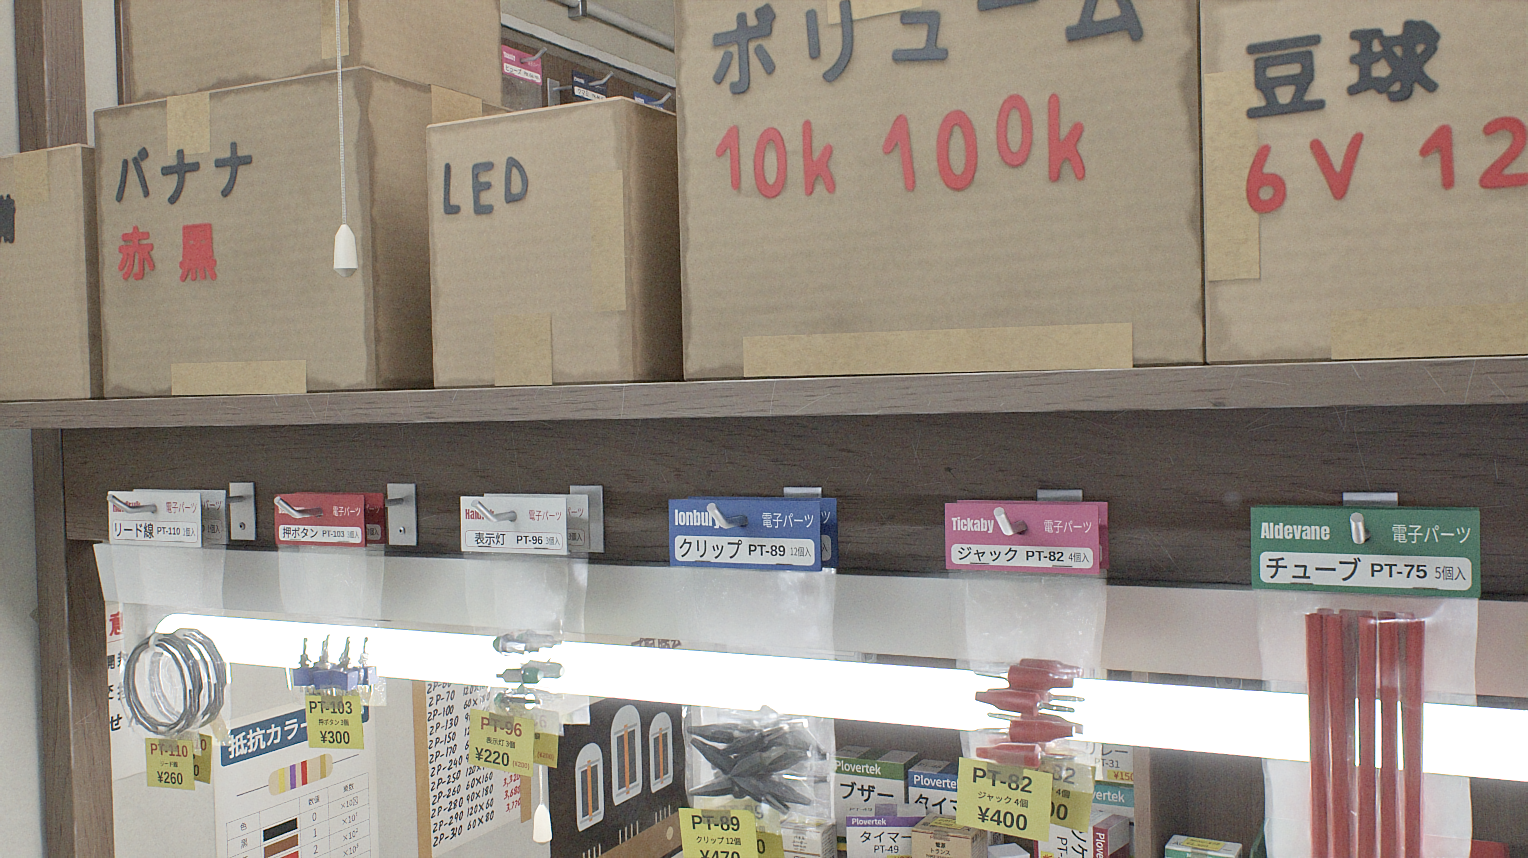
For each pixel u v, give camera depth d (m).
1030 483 0.722
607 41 1.855
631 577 0.816
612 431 0.840
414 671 0.921
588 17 1.814
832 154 0.656
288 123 0.811
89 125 1.144
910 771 2.164
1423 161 0.539
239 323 0.833
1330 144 0.554
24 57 1.073
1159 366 0.593
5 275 0.931
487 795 1.604
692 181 0.690
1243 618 0.660
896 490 0.757
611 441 0.840
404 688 1.480
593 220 0.713
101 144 0.881
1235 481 0.676
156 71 0.875
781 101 0.666
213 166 0.838
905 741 2.271
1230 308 0.573
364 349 0.791
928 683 0.756
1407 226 0.542
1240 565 0.676
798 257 0.665
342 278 0.797
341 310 0.798
